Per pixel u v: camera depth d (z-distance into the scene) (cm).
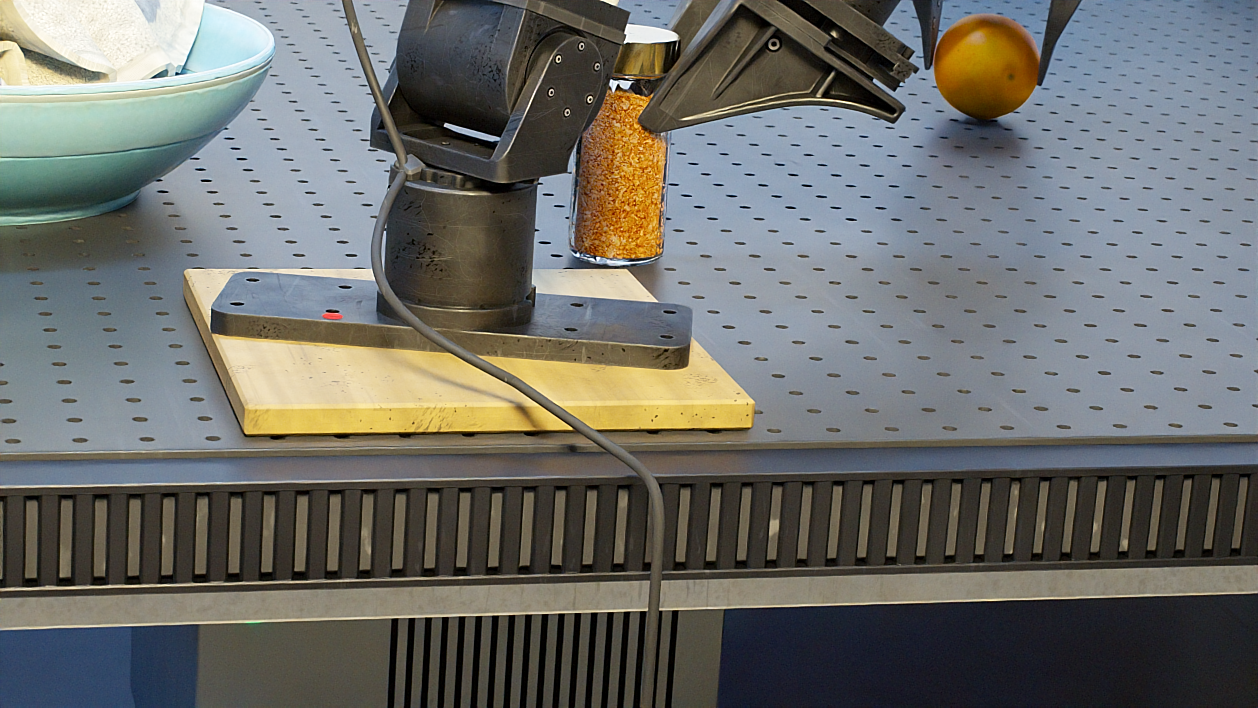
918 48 213.0
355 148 170.5
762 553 122.0
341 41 200.9
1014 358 138.3
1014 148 182.7
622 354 127.9
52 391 123.9
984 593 129.6
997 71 186.7
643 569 121.0
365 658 181.1
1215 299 151.1
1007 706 222.6
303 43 199.3
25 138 142.2
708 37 144.9
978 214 165.4
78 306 136.1
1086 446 127.3
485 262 127.8
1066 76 206.5
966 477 123.3
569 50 126.7
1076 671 230.2
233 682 179.4
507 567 119.5
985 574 129.4
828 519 122.4
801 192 167.6
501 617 182.5
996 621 239.2
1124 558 126.3
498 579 119.4
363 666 181.2
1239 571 132.5
